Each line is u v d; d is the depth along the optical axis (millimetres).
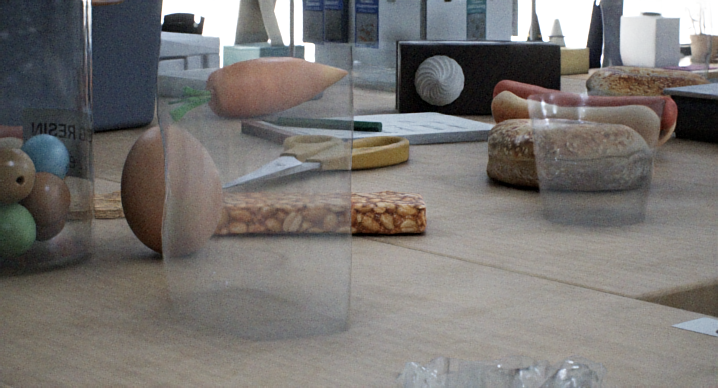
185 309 629
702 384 534
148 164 718
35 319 621
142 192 717
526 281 689
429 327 612
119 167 1000
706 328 606
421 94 1246
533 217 835
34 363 559
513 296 661
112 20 1146
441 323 618
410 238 781
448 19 3421
